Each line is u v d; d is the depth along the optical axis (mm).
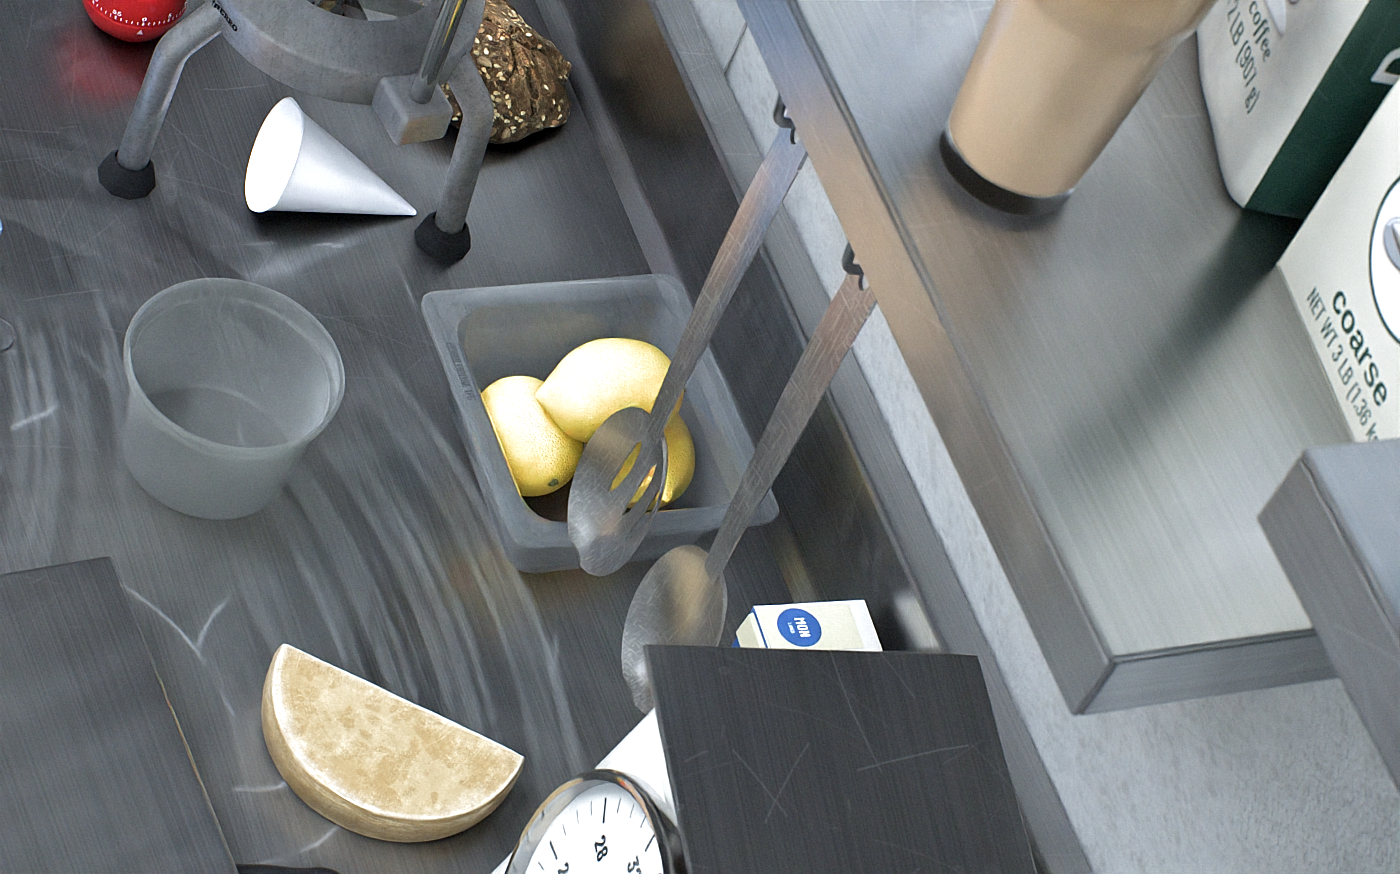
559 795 1723
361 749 1803
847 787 1629
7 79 2050
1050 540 1269
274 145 2064
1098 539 1272
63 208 2003
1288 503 1139
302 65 1929
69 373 1931
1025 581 1286
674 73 2087
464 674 1887
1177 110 1431
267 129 2062
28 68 2060
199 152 2060
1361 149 1338
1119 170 1398
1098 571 1263
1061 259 1356
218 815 1787
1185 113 1432
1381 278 1326
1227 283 1377
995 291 1335
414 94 1929
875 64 1393
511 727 1875
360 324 2017
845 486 1945
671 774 1604
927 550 1906
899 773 1643
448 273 2061
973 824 1638
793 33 1405
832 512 1961
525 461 1932
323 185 2025
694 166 2074
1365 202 1335
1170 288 1365
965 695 1684
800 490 1992
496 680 1891
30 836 1665
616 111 2161
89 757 1701
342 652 1872
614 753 1716
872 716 1659
